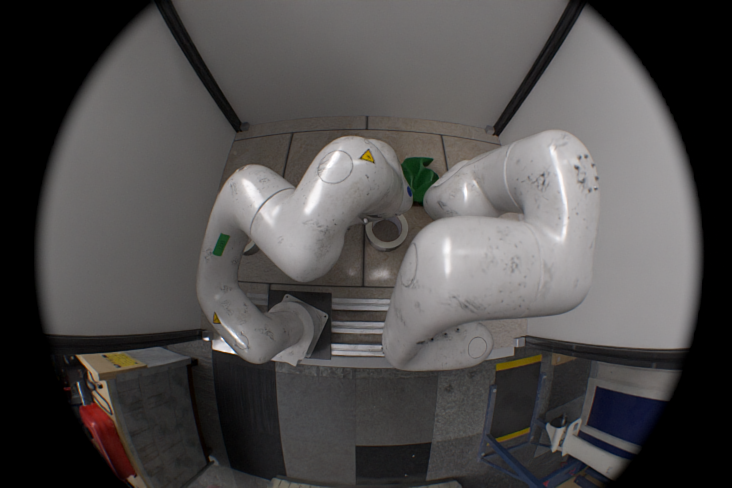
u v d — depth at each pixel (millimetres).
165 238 440
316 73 532
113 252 265
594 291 335
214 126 578
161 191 406
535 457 1018
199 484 905
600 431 754
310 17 335
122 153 249
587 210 110
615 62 122
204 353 1208
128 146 261
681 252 97
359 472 1058
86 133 126
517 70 430
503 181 181
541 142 127
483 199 234
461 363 281
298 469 1050
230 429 1095
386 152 303
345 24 368
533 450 1039
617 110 190
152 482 327
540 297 125
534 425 1064
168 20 167
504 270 121
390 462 1079
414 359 265
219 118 593
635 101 127
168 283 451
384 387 1197
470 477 1022
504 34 323
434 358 278
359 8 319
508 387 1176
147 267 375
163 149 381
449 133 722
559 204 121
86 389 410
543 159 126
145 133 302
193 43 301
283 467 1048
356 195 192
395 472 1058
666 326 118
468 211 243
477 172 231
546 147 123
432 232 143
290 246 202
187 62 340
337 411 1161
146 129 301
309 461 1071
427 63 487
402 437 1123
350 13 334
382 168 198
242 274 615
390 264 625
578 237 115
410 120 731
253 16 292
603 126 249
